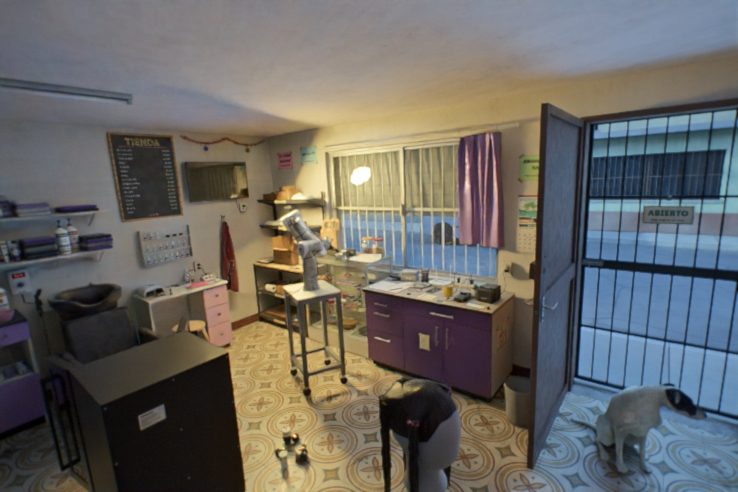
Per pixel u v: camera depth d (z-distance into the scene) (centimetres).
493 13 138.8
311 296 302.1
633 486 210.3
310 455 246.1
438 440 86.7
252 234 473.3
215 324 398.7
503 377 307.7
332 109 313.8
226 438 205.5
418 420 85.7
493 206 310.6
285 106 291.6
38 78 190.1
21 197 300.5
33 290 310.9
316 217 450.2
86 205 316.7
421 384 92.9
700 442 240.8
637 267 274.5
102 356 299.4
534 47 179.8
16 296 302.9
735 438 242.7
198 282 386.2
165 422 179.1
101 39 145.0
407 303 318.7
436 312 302.1
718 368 325.3
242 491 216.6
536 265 201.2
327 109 312.7
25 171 301.1
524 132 288.6
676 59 213.0
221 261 442.7
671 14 147.9
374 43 163.8
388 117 362.4
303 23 139.4
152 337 304.7
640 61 213.4
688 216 250.3
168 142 384.4
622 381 312.9
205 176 409.5
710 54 206.3
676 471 219.1
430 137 338.6
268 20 135.3
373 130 376.0
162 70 187.0
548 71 225.4
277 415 290.1
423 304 308.6
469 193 319.6
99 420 164.5
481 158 307.0
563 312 269.8
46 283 317.2
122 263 361.0
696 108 225.9
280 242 465.5
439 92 268.6
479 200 320.1
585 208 288.6
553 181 213.5
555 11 139.7
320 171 432.4
